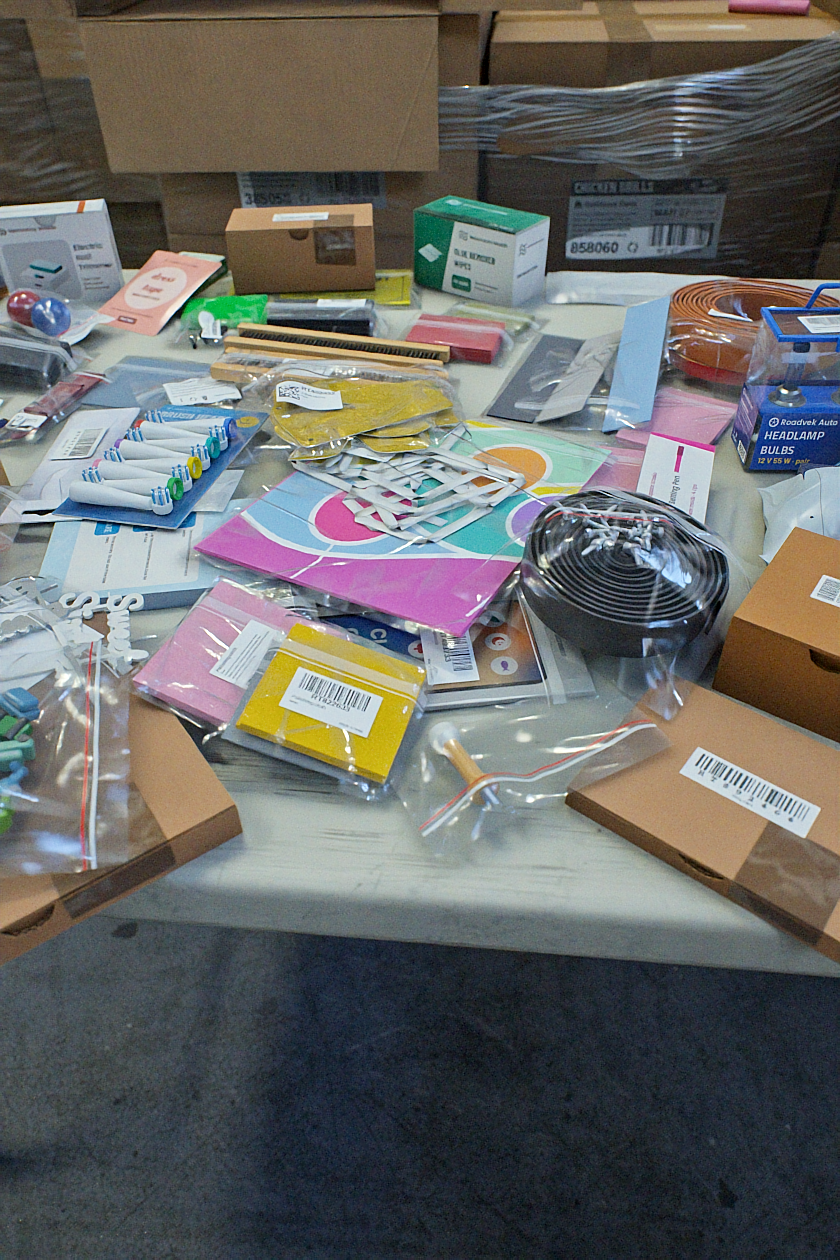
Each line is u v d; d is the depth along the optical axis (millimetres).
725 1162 959
